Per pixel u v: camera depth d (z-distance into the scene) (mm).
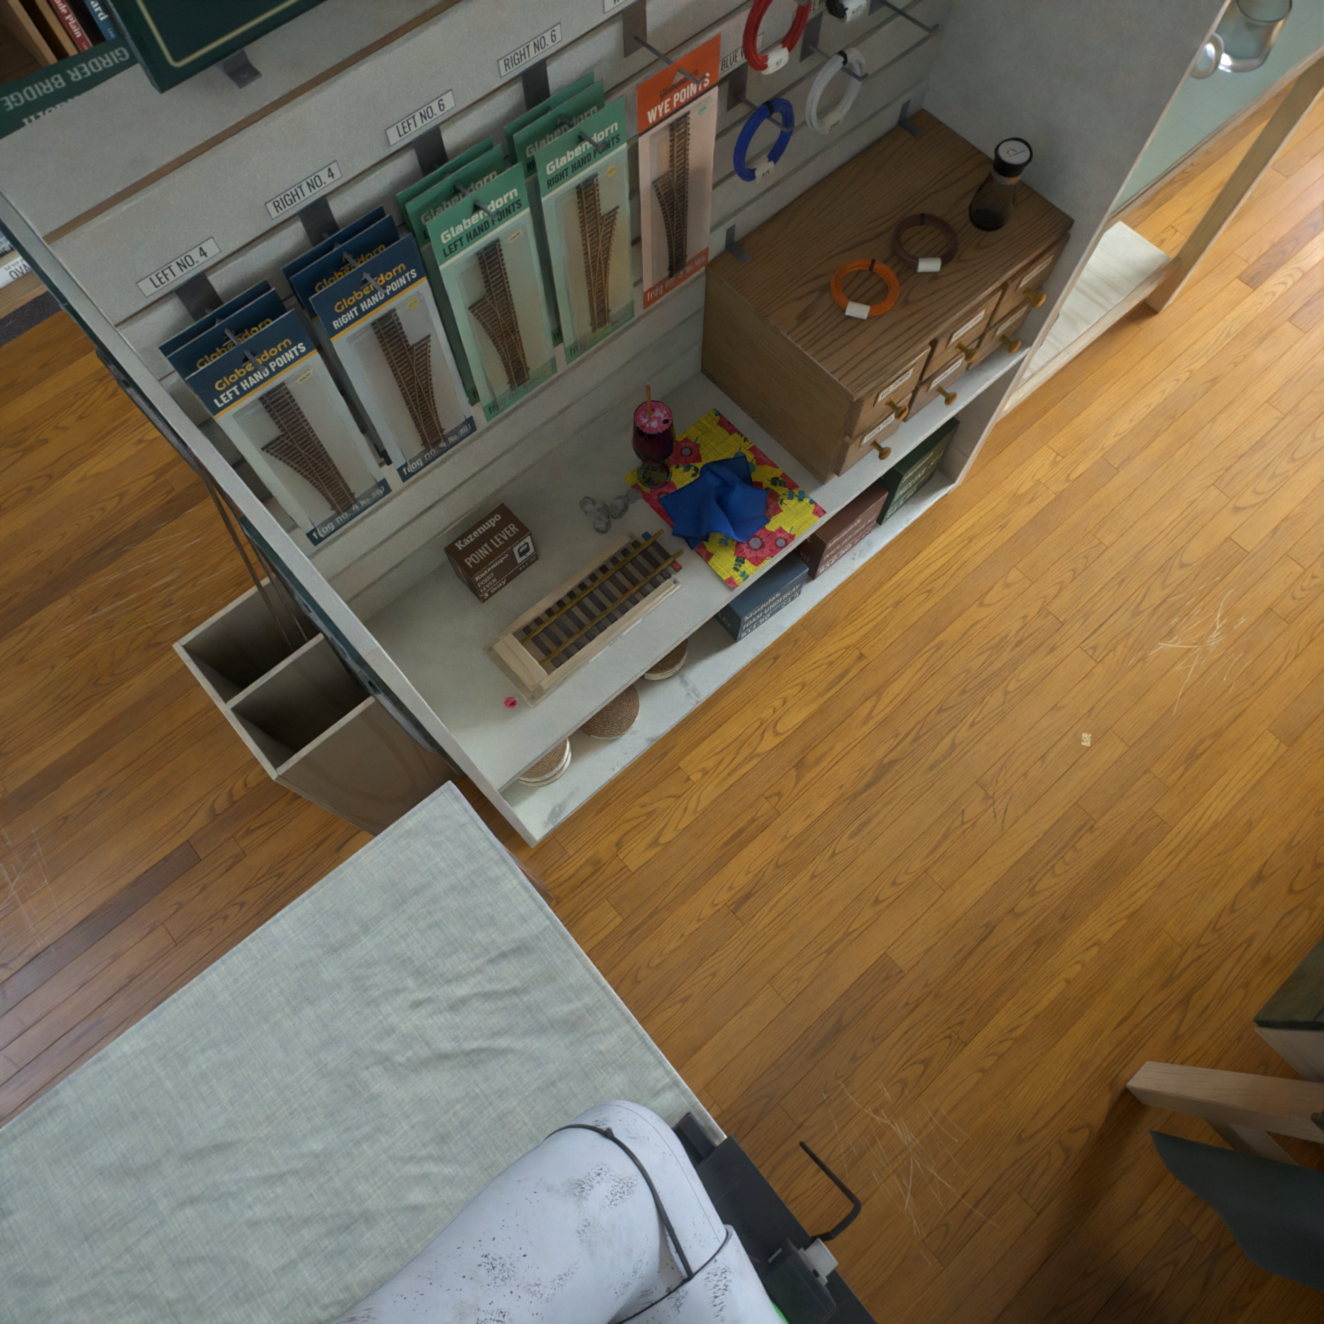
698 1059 1784
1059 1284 1653
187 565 2154
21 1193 939
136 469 2243
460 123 908
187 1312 903
